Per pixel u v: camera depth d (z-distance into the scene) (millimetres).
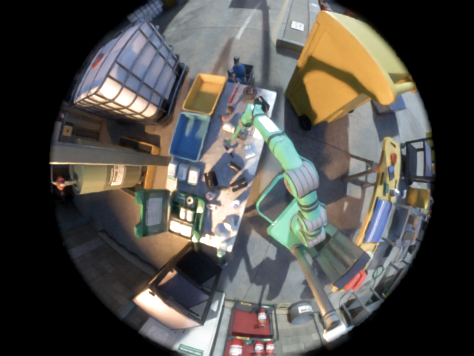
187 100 884
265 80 1644
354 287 830
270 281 1667
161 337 527
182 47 1727
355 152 1567
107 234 1889
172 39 1744
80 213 1986
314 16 1365
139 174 1588
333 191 1600
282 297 1655
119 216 1838
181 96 1725
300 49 1522
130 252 1840
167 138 1743
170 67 1345
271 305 1669
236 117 935
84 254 1125
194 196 905
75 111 1069
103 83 576
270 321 1430
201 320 685
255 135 926
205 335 815
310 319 1301
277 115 1641
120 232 1847
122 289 1132
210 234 957
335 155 1593
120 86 780
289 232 827
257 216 1671
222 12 1670
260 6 1611
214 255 1717
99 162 582
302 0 1385
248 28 1644
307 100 1258
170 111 1639
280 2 1570
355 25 311
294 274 1642
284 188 1387
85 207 1957
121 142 1640
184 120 939
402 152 1467
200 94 948
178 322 678
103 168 976
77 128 1250
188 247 1473
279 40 1478
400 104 1133
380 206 914
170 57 1254
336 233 671
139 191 679
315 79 927
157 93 1294
